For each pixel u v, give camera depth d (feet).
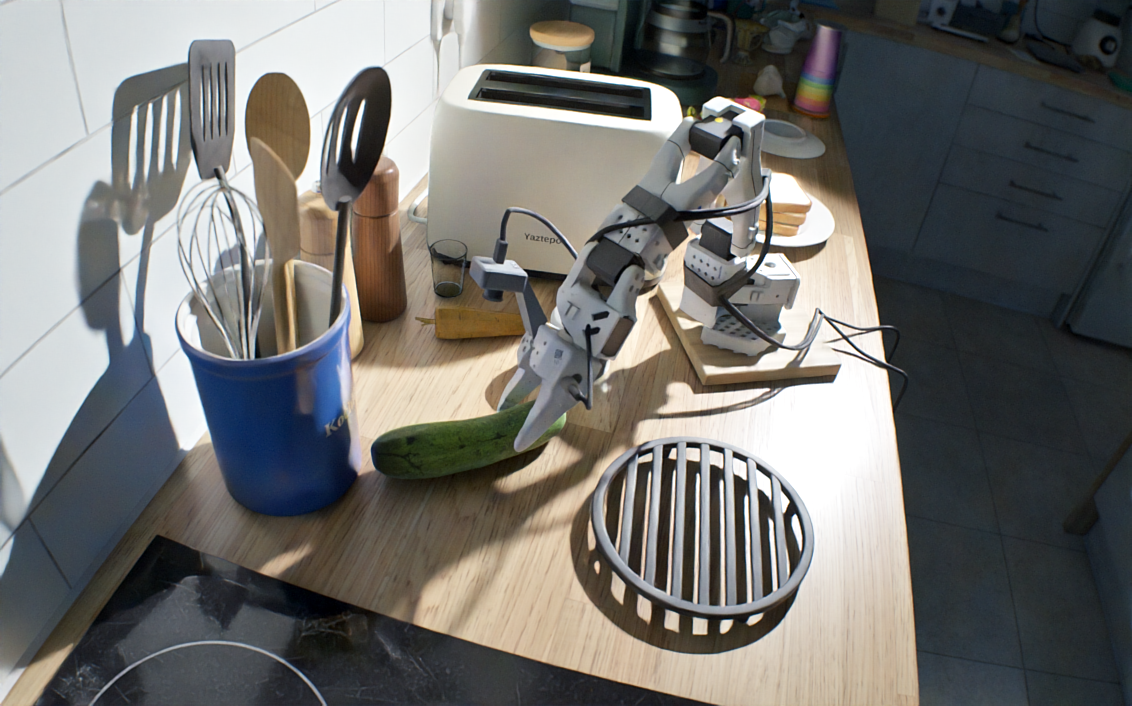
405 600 1.735
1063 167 7.167
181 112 1.692
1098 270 7.609
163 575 1.689
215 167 1.712
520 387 2.128
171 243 1.784
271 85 1.600
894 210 8.078
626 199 1.976
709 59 5.143
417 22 2.925
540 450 2.145
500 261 1.938
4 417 1.342
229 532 1.833
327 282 1.829
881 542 1.952
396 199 2.318
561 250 2.688
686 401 2.348
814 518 2.010
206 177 1.669
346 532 1.872
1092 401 7.233
